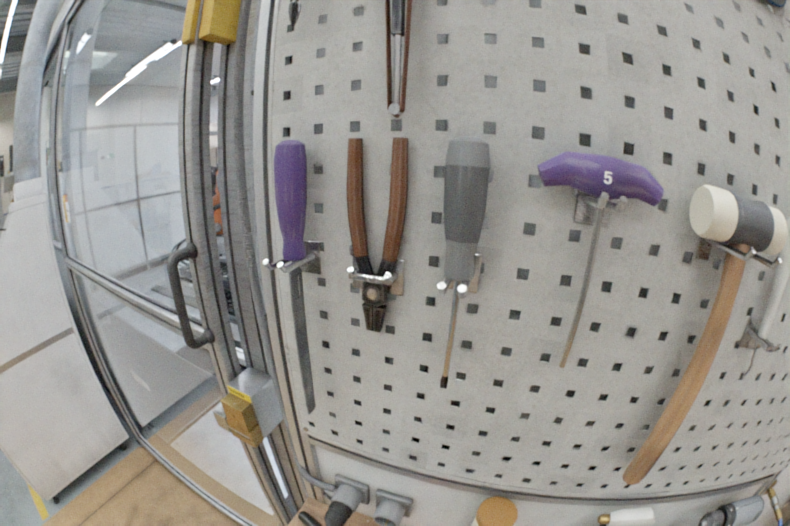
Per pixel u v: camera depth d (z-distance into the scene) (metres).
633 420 0.234
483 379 0.283
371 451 0.378
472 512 0.396
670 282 0.190
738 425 0.173
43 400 0.760
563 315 0.236
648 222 0.186
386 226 0.259
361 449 0.384
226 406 0.487
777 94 0.076
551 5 0.159
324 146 0.267
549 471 0.289
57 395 0.849
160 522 0.900
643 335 0.211
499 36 0.185
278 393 0.487
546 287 0.235
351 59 0.231
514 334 0.258
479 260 0.248
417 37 0.207
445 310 0.275
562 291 0.231
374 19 0.211
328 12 0.221
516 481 0.311
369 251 0.284
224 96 0.403
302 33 0.236
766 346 0.123
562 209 0.213
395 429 0.347
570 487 0.286
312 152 0.273
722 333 0.147
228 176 0.442
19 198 0.646
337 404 0.368
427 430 0.330
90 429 1.011
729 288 0.139
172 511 0.987
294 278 0.291
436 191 0.245
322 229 0.295
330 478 0.492
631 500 0.276
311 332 0.342
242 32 0.308
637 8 0.128
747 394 0.164
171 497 1.063
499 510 0.319
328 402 0.373
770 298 0.128
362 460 0.419
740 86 0.103
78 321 1.358
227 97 0.398
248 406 0.490
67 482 0.764
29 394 0.685
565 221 0.214
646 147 0.170
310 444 0.455
